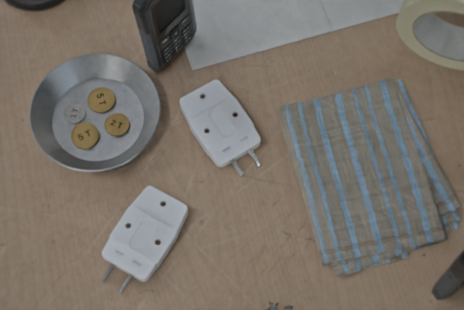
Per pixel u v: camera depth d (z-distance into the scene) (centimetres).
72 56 87.5
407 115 84.0
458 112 85.0
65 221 80.9
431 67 86.9
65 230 80.6
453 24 88.7
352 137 83.0
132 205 79.7
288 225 80.7
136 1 75.1
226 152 81.9
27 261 79.5
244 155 83.4
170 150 83.6
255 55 87.5
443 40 85.8
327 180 81.1
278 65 87.0
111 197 81.8
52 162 83.2
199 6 89.6
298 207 81.3
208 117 82.8
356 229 79.6
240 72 86.8
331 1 89.7
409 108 84.9
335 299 78.0
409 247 79.5
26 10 89.4
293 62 87.1
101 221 80.9
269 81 86.4
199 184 82.3
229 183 82.3
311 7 89.5
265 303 77.9
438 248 79.8
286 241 80.1
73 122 84.1
